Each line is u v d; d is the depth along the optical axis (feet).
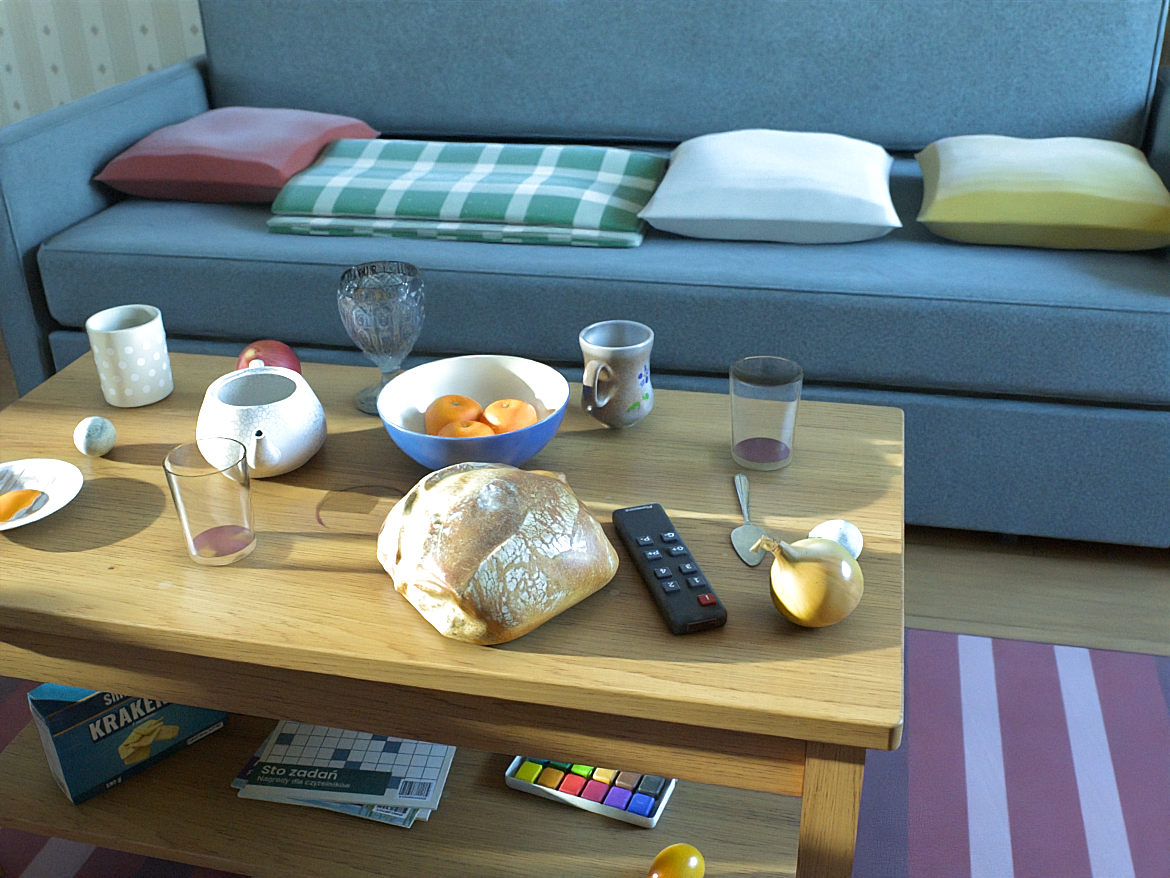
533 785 3.968
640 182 6.595
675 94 7.375
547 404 4.008
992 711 4.962
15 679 5.326
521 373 4.094
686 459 3.932
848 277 5.625
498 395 4.124
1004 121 7.005
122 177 6.940
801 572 3.002
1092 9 6.618
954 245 5.945
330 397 4.431
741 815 3.884
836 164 6.070
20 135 6.494
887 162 6.655
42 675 3.570
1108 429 5.516
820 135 6.510
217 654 3.183
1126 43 6.660
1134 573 5.846
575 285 5.826
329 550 3.505
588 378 3.913
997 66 6.866
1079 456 5.611
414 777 4.037
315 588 3.333
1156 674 5.132
